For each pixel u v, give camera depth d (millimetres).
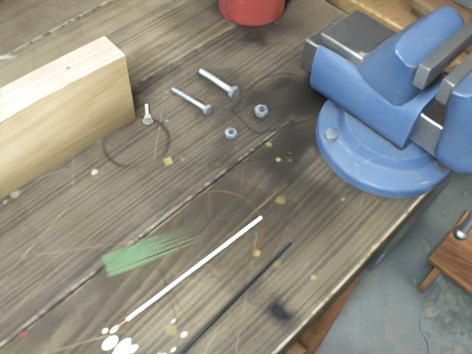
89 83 450
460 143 411
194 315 408
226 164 500
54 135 461
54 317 399
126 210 464
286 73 581
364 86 459
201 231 454
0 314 397
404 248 1454
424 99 436
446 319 1325
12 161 444
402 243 1464
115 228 452
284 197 480
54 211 459
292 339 412
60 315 401
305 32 628
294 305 417
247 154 508
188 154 505
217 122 532
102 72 452
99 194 473
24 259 428
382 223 468
